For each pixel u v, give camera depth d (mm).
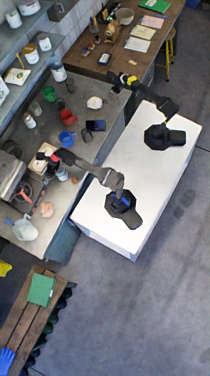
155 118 2118
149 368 2212
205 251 2495
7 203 1828
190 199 2662
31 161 1922
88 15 2295
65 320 2437
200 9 3480
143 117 2130
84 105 2072
